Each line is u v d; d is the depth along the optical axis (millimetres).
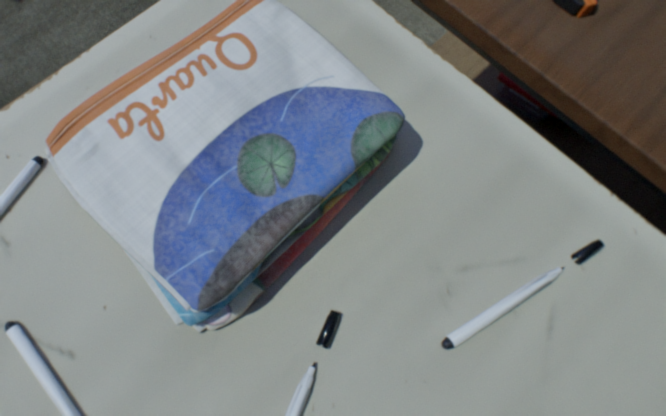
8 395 384
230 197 386
